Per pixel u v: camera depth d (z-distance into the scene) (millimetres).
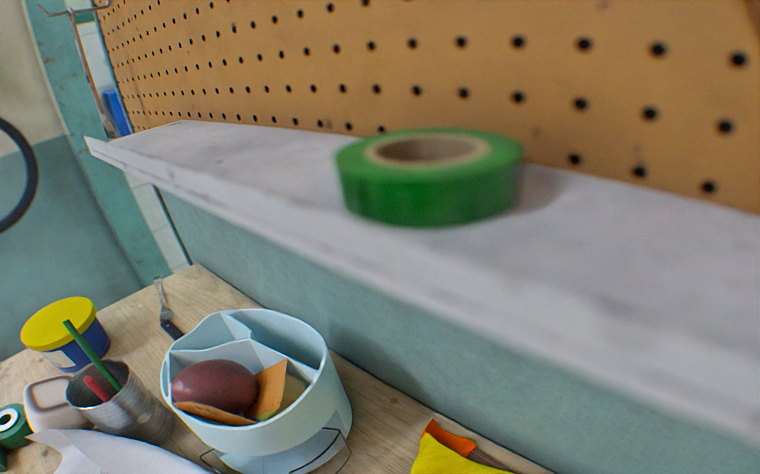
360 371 466
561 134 150
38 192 1275
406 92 187
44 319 471
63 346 446
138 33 349
